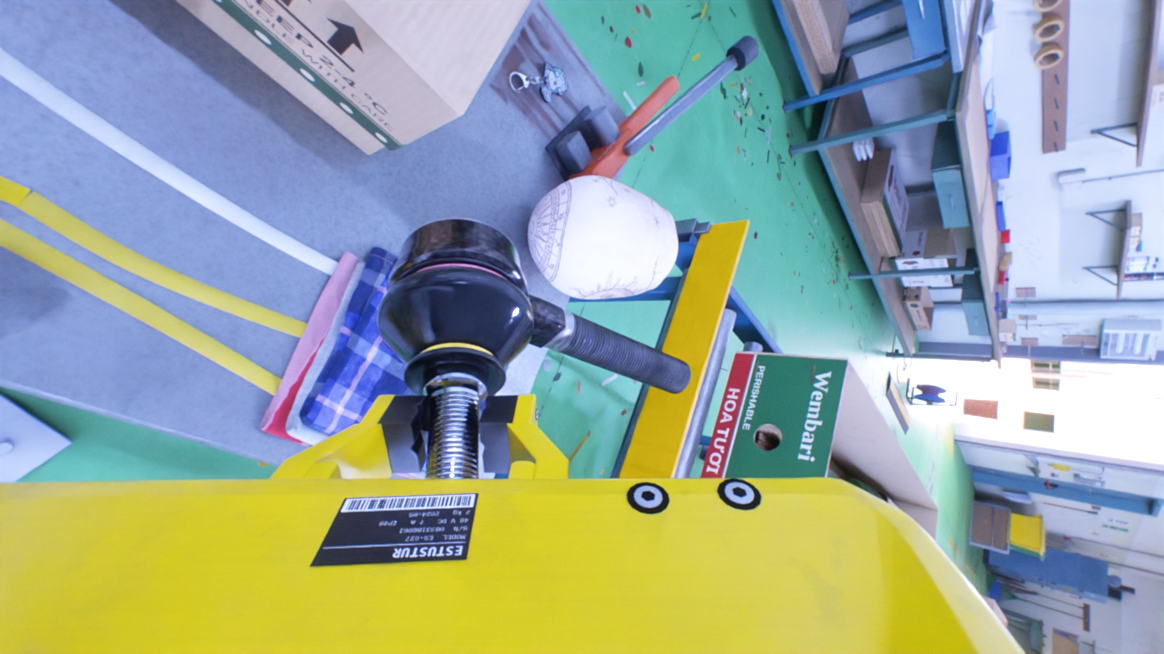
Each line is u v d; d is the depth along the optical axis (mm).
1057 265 3967
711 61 2243
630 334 1869
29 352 291
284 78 366
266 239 372
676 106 598
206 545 87
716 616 74
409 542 86
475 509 93
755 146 2578
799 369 854
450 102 315
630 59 1832
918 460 5711
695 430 864
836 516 90
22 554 86
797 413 818
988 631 68
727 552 84
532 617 74
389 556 84
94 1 307
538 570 81
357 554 84
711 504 94
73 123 301
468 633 72
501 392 533
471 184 500
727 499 94
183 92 337
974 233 2885
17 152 286
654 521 90
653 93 670
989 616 70
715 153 2288
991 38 2632
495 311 154
